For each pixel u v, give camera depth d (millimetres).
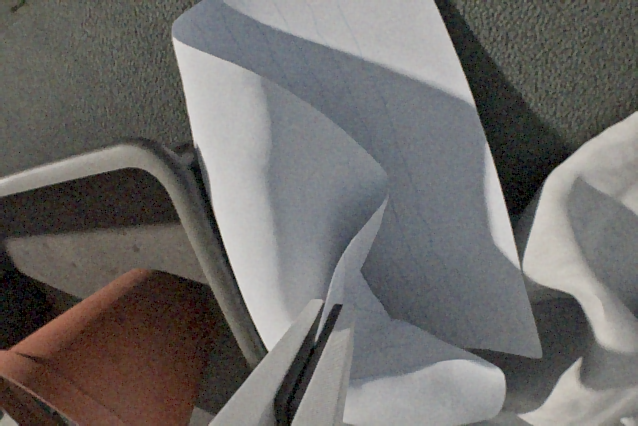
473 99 101
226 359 191
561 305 120
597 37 83
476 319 118
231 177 88
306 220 92
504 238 97
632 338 76
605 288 78
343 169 96
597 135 95
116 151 93
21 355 102
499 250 98
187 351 145
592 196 97
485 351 141
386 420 96
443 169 102
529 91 96
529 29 87
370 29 97
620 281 108
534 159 105
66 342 114
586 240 102
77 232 172
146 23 113
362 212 104
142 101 129
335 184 97
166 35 114
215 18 103
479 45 93
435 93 98
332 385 59
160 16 111
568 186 93
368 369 87
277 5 100
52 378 97
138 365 121
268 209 86
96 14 115
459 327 125
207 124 88
